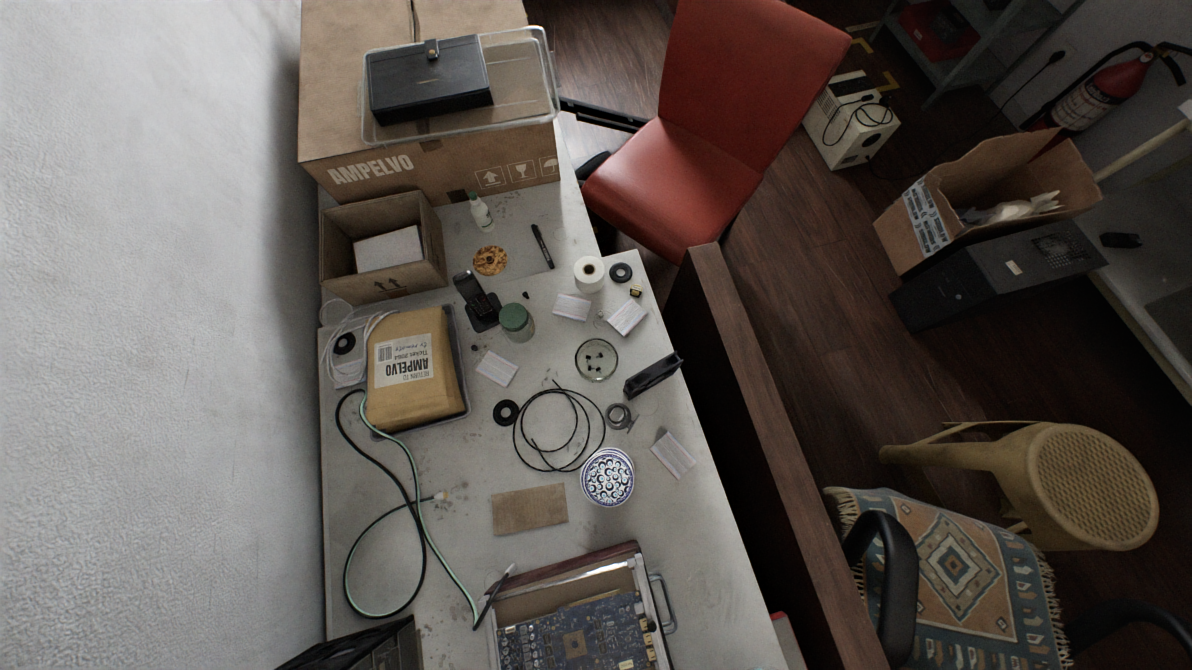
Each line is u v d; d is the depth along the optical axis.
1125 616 0.894
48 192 0.512
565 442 0.861
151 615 0.504
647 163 1.456
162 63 0.741
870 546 1.035
